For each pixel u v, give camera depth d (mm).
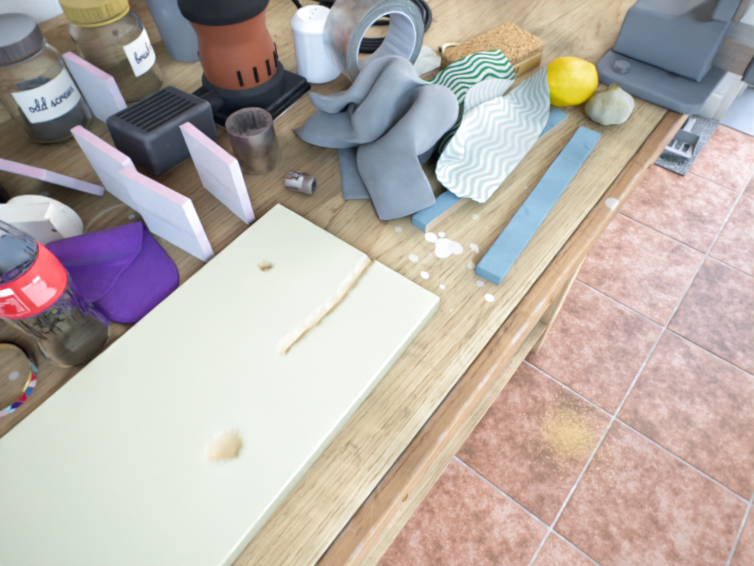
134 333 414
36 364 419
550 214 508
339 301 432
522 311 444
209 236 495
